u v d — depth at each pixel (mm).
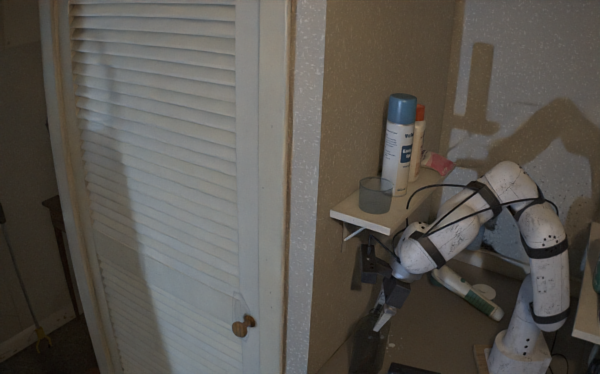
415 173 1113
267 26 836
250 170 996
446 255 929
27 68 2037
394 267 1019
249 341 1193
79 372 2253
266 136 920
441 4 1260
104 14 1094
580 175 1315
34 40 2022
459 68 1425
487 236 1557
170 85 1050
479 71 1393
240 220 1061
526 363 1050
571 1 1159
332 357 1216
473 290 1362
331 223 1018
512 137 1404
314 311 1066
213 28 937
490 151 1459
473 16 1342
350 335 1293
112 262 1455
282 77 856
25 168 2173
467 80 1424
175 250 1254
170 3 992
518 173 905
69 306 2588
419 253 938
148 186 1227
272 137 914
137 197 1258
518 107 1362
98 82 1200
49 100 1319
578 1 1147
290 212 986
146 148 1164
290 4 805
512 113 1379
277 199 958
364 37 930
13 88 2004
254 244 1063
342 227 1070
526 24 1261
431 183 1122
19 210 2197
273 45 843
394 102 975
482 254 1569
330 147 929
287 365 1158
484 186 918
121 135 1213
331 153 938
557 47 1233
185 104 1040
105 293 1548
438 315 1366
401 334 1295
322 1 790
